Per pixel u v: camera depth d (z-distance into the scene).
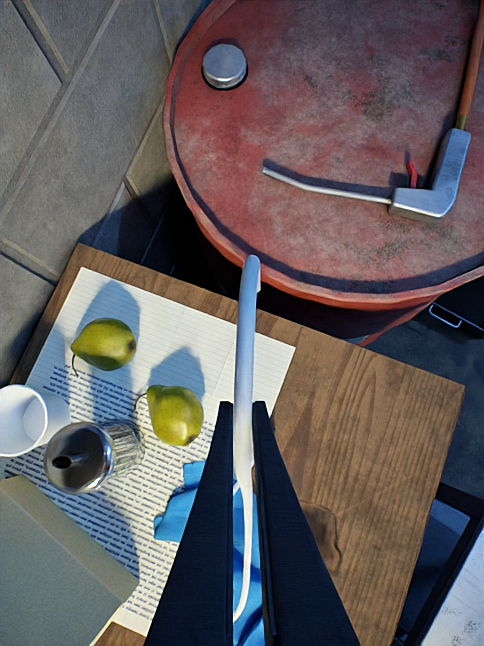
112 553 0.511
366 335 0.833
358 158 0.603
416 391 0.539
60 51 0.449
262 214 0.590
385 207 0.587
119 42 0.539
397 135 0.608
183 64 0.633
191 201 0.577
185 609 0.079
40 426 0.537
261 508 0.104
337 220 0.585
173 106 0.619
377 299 0.543
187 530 0.097
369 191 0.592
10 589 0.399
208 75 0.618
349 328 0.766
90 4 0.466
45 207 0.516
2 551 0.422
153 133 0.713
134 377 0.552
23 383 0.555
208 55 0.623
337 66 0.633
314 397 0.541
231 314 0.565
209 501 0.105
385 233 0.579
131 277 0.579
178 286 0.575
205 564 0.088
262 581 0.095
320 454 0.527
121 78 0.570
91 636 0.405
